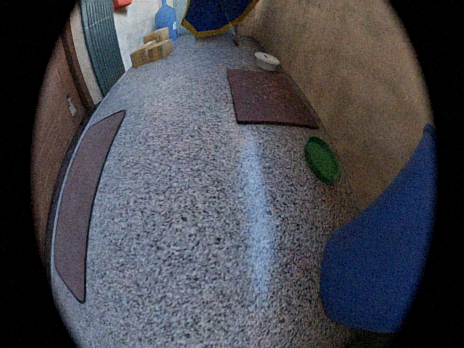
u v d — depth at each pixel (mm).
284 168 300
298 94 525
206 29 988
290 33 537
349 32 174
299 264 200
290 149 333
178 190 246
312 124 396
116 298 116
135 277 153
